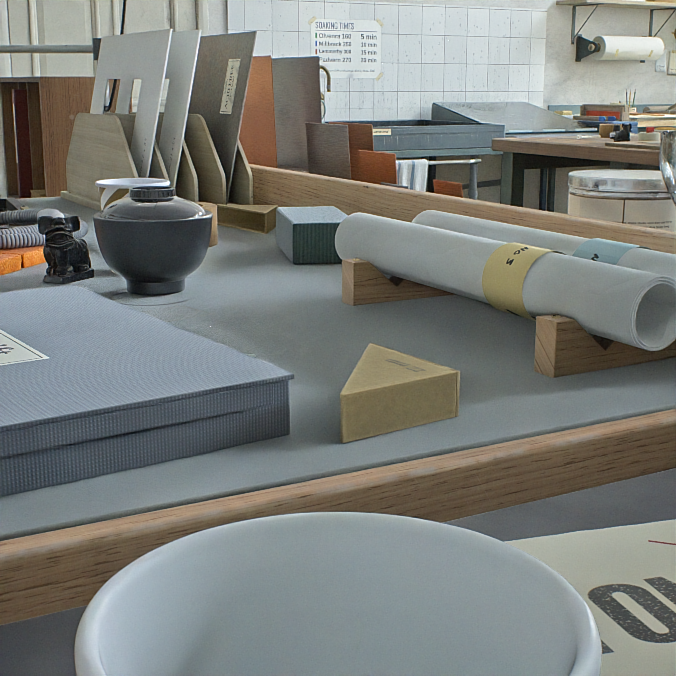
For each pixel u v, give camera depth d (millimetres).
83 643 253
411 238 932
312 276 1129
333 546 328
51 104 2083
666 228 1146
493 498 598
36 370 615
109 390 576
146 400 559
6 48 2015
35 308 784
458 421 648
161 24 5125
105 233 997
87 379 597
